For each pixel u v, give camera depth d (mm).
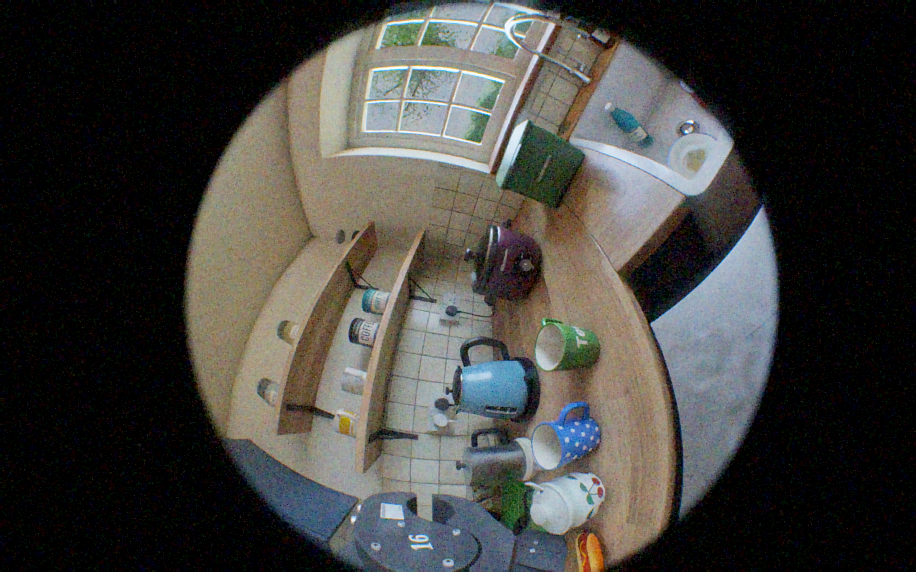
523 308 554
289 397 247
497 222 806
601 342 241
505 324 676
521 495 259
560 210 414
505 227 517
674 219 127
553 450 204
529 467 260
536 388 367
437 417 481
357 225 772
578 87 235
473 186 648
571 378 286
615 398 181
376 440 354
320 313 444
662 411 104
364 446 262
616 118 212
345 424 297
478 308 858
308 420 308
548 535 76
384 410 470
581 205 328
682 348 114
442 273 917
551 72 208
